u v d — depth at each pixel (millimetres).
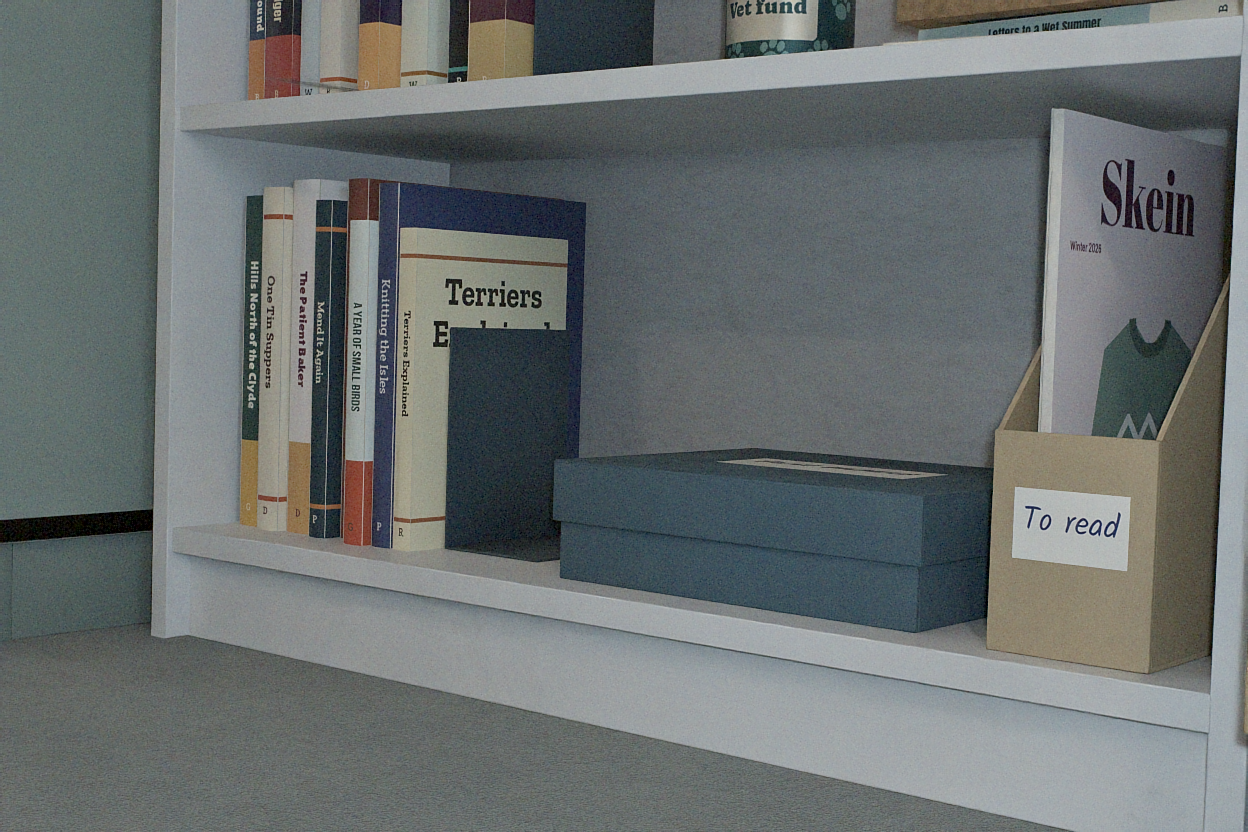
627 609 1018
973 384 1175
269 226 1282
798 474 1039
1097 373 927
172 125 1274
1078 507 863
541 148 1319
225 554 1251
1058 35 842
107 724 1022
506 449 1256
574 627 1066
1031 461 879
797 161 1260
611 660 1048
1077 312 905
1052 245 888
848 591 963
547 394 1286
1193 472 870
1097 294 922
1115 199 932
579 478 1080
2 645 1247
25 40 1238
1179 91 908
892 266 1212
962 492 960
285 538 1247
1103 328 929
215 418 1314
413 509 1199
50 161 1258
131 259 1313
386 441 1209
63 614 1298
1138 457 844
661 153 1330
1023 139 1148
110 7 1288
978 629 957
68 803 858
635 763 970
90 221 1285
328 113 1173
